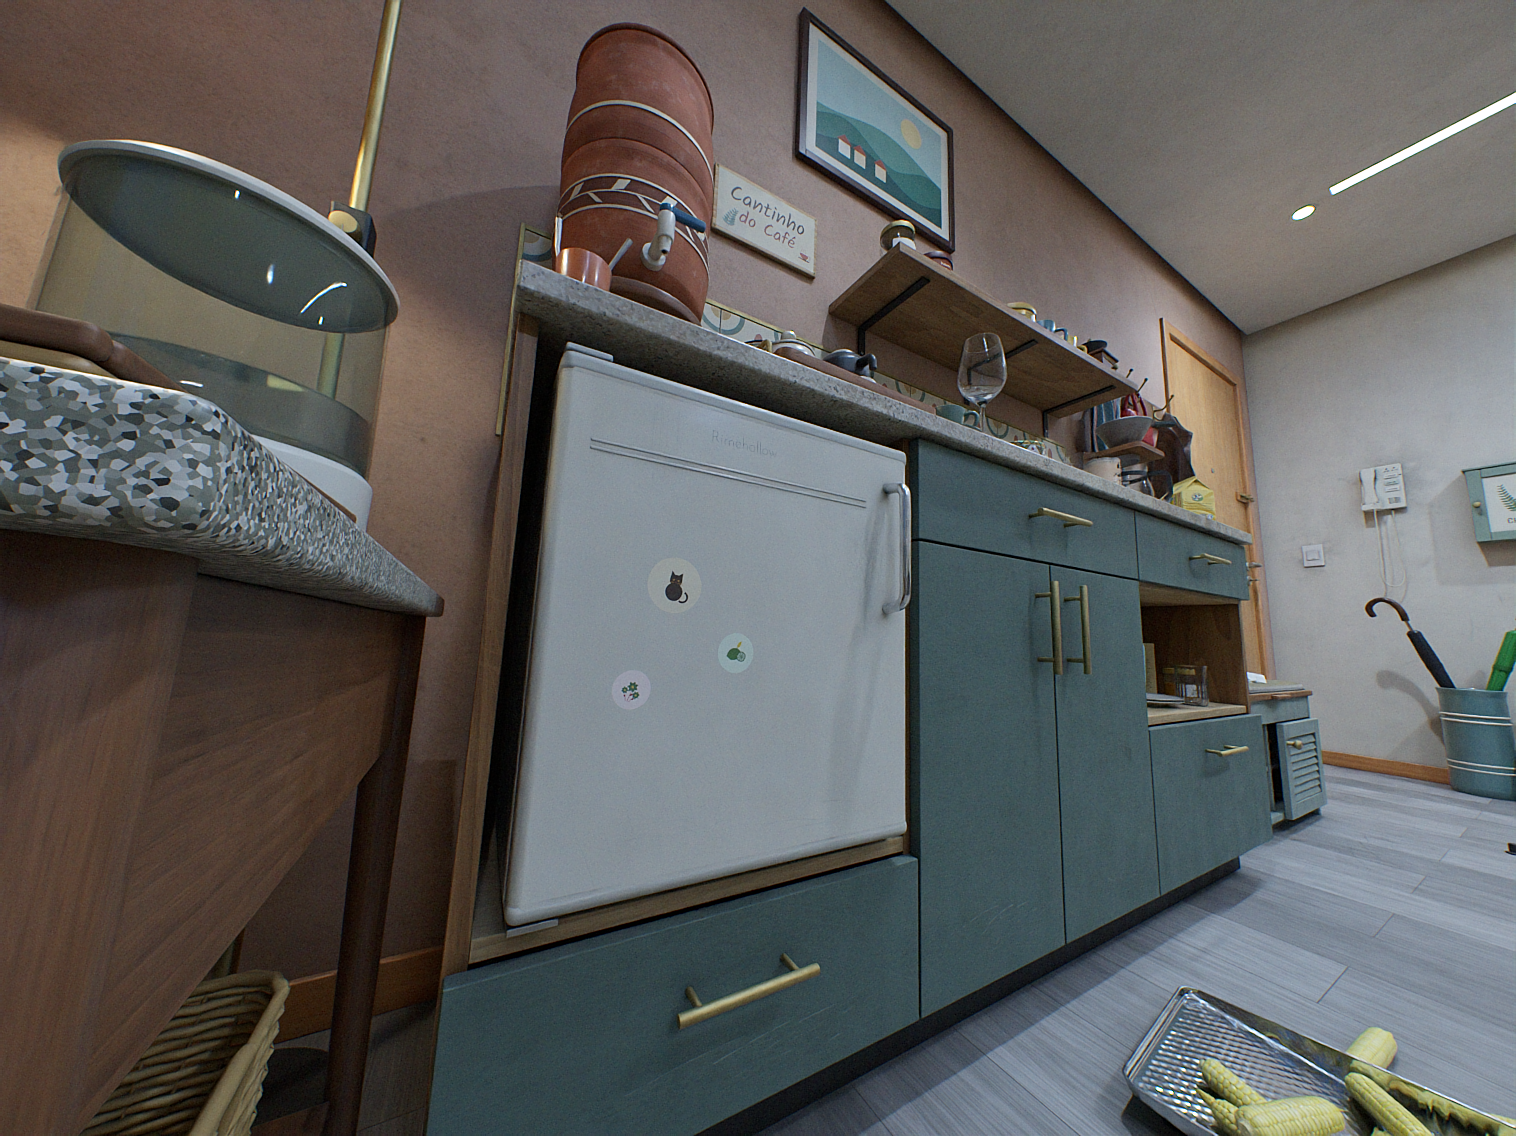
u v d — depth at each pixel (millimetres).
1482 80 1593
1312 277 2448
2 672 64
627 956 427
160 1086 319
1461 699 2059
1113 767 864
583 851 408
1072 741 807
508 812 447
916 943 595
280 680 167
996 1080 612
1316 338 2681
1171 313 2433
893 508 634
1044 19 1481
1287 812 1509
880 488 625
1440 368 2313
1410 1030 722
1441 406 2300
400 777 431
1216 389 2657
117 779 74
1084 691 841
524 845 387
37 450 57
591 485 441
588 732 419
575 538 429
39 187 603
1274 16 1453
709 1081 452
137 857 103
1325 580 2561
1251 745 1197
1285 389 2767
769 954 495
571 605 422
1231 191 2009
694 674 473
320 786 230
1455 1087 628
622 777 429
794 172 1242
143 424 62
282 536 91
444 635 768
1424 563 2295
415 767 733
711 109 854
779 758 511
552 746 404
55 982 68
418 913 718
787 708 522
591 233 691
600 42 753
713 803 470
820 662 550
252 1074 296
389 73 660
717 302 1086
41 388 58
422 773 737
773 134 1219
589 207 691
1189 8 1443
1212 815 1047
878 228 1384
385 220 783
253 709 149
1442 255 2285
